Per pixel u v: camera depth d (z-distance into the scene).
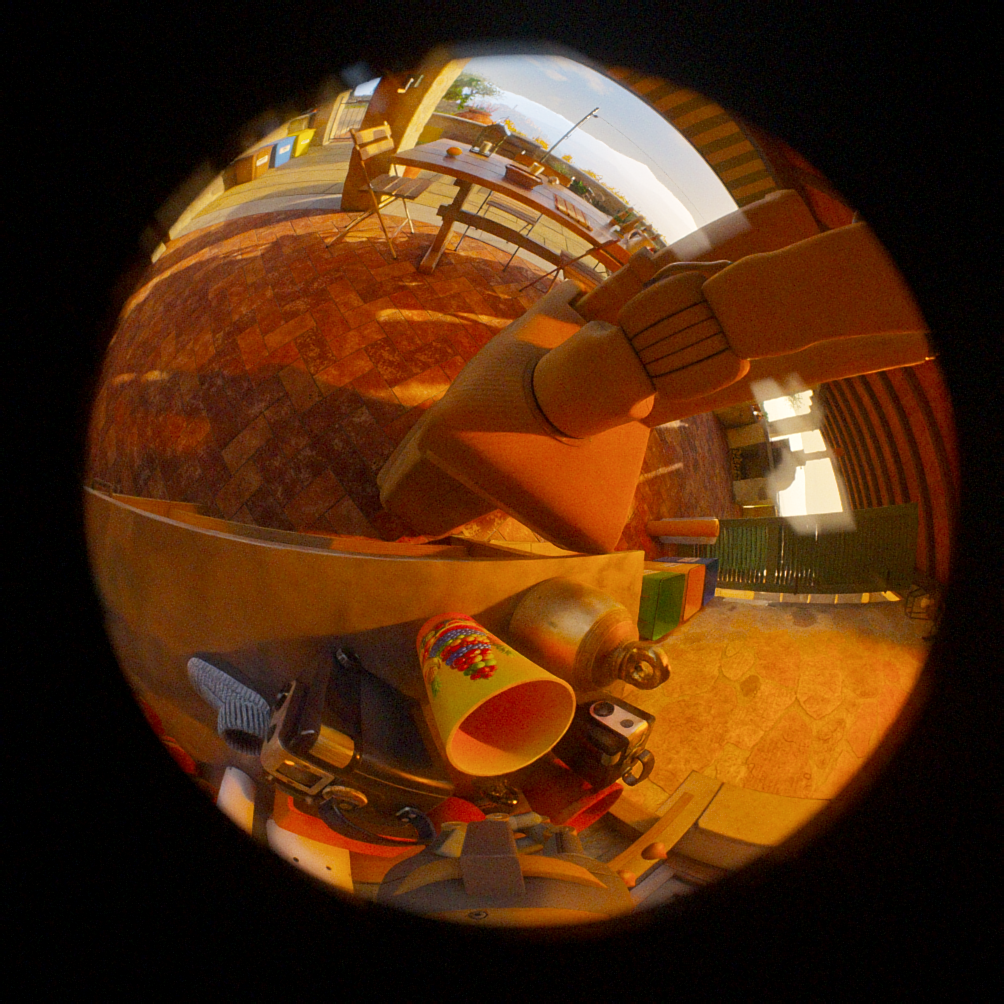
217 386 0.477
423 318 1.064
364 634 0.160
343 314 0.832
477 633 0.158
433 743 0.116
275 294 0.588
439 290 1.115
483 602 0.220
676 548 2.191
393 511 0.742
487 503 0.458
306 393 0.762
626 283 0.241
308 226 0.571
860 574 0.548
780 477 3.169
